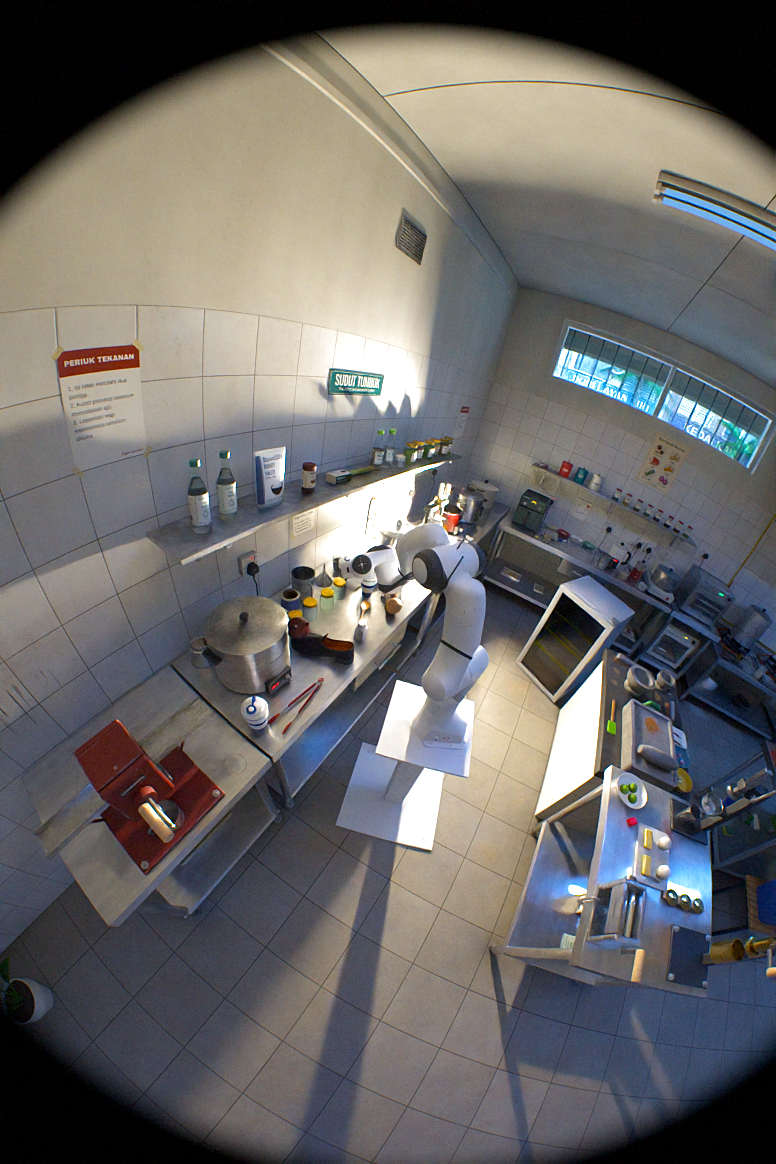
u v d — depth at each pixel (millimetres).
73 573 655
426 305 1411
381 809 1596
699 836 929
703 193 430
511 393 2837
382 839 1480
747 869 1254
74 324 379
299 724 1085
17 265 204
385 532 1782
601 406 2505
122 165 215
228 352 765
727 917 1150
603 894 764
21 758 596
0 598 476
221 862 1059
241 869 1192
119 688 927
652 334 1955
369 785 1689
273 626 1080
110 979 596
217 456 941
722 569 2566
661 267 1062
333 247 797
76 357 425
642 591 2633
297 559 1625
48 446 469
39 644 610
